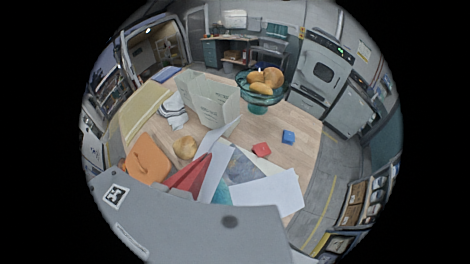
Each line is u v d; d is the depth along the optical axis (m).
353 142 1.319
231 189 0.285
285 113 0.442
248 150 0.354
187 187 0.068
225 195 0.275
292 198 0.266
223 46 1.864
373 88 0.621
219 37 1.506
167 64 2.945
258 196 0.275
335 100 1.124
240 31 1.573
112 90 1.222
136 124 0.400
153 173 0.211
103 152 0.826
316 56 0.798
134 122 0.407
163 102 0.453
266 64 1.838
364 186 0.531
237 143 0.366
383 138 0.521
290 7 0.640
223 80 0.564
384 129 0.509
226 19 1.366
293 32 1.105
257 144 0.341
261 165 0.325
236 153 0.346
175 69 0.670
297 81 1.269
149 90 0.565
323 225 0.675
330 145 1.301
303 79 1.155
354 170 1.024
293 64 1.662
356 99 0.765
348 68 0.603
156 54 3.203
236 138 0.376
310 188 1.001
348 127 1.121
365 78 0.693
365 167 0.905
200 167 0.108
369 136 0.983
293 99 1.543
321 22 0.582
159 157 0.237
